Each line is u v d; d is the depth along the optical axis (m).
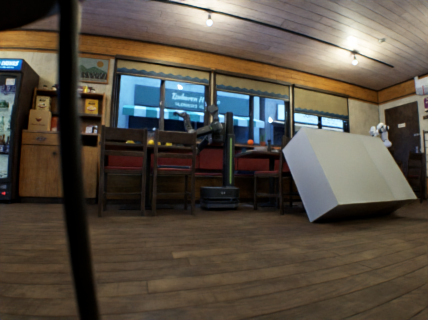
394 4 2.424
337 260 0.979
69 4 0.201
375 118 5.132
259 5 2.750
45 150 2.703
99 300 0.616
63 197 0.204
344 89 4.855
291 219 2.066
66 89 0.202
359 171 1.969
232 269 0.894
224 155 2.801
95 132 3.011
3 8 0.194
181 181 3.181
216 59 3.944
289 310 0.594
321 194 1.826
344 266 0.903
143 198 2.109
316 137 2.049
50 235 1.268
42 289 0.637
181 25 3.191
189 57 3.795
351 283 0.740
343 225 1.769
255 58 4.089
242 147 3.934
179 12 2.913
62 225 1.556
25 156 2.623
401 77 4.387
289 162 2.226
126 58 3.413
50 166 2.713
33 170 2.646
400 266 0.854
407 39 3.090
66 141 0.202
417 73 4.115
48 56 3.119
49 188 2.695
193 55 3.819
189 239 1.333
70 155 0.203
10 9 0.199
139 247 1.151
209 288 0.729
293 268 0.902
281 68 4.357
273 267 0.916
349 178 1.870
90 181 2.853
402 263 0.884
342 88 4.838
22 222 1.548
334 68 4.299
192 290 0.713
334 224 1.818
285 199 3.718
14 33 2.958
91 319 0.206
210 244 1.239
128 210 2.445
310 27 3.123
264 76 4.226
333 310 0.581
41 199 2.690
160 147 2.467
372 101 5.136
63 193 0.204
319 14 2.832
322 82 4.662
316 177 1.886
